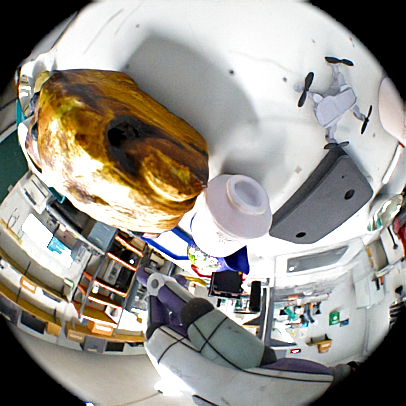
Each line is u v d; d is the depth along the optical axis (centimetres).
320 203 15.7
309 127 11.5
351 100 5.0
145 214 9.1
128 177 6.9
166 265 296.0
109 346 123.7
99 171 6.1
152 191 8.1
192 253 27.5
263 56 7.4
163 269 294.6
